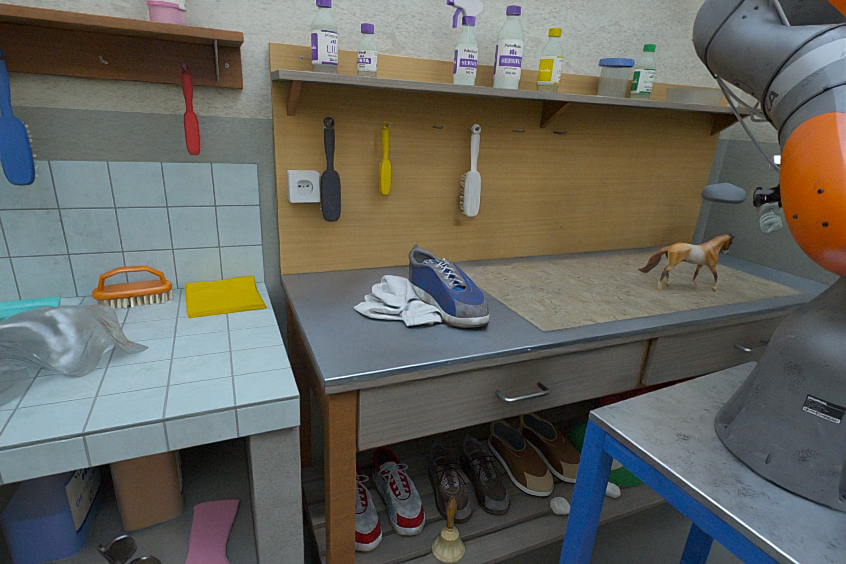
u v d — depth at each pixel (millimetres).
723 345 1207
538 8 1282
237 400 744
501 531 1248
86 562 976
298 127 1129
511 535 1239
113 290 1025
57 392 739
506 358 917
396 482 1294
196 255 1146
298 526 882
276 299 1270
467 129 1298
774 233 1614
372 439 872
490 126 1322
